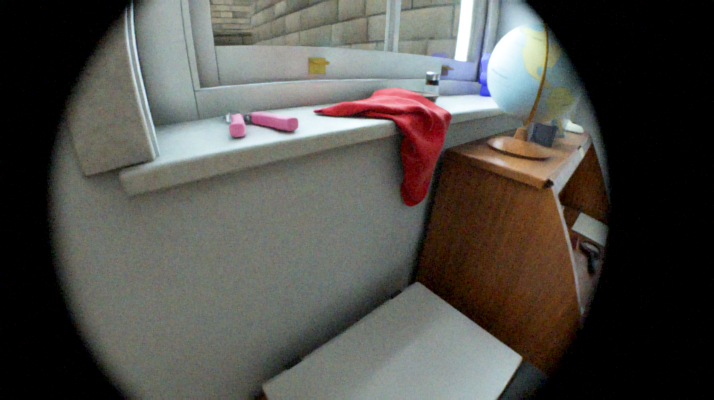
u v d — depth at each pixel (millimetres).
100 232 225
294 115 418
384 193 484
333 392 369
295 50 484
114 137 192
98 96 172
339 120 376
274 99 480
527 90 387
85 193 204
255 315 408
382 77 646
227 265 336
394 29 608
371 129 352
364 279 575
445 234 572
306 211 382
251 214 326
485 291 522
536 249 411
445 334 453
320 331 555
